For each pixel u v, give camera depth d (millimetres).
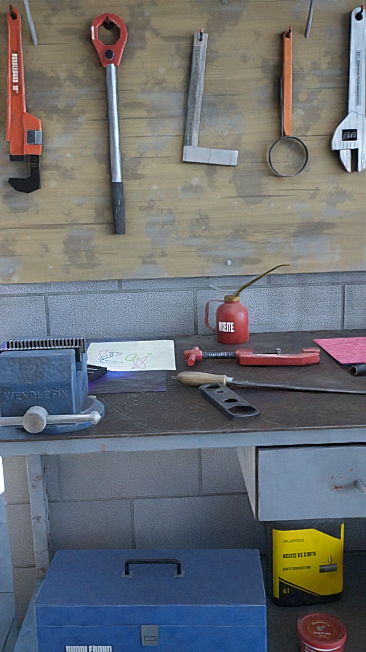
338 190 1598
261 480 1053
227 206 1600
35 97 1534
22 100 1502
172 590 1370
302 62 1532
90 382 1274
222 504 1793
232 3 1501
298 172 1566
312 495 1061
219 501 1791
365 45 1509
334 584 1606
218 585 1382
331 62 1534
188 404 1127
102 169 1573
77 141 1557
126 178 1579
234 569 1439
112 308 1667
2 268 1619
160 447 1041
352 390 1153
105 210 1594
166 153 1569
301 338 1601
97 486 1773
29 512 1785
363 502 1066
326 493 1061
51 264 1619
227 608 1320
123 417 1072
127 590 1376
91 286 1653
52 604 1339
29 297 1654
